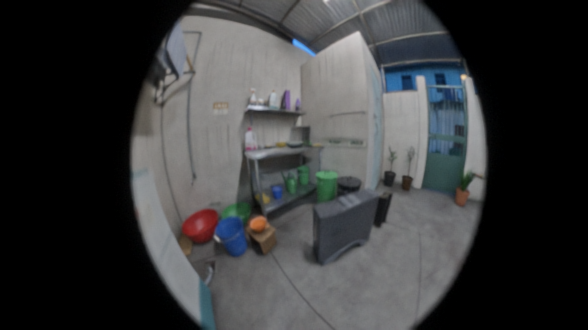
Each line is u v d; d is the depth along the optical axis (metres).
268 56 1.365
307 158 2.065
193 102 0.783
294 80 1.808
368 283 0.499
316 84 1.639
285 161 1.897
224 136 1.153
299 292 0.509
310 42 1.739
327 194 1.397
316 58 1.532
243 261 0.679
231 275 0.525
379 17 0.841
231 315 0.261
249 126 1.385
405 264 0.515
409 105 1.574
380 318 0.251
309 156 2.015
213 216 1.015
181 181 0.768
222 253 0.685
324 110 1.608
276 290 0.507
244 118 1.315
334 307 0.396
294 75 1.789
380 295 0.387
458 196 0.738
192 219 0.801
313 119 1.812
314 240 0.802
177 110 0.646
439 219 0.736
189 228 0.706
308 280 0.598
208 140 1.005
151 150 0.367
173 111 0.608
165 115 0.535
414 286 0.322
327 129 1.622
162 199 0.468
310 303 0.435
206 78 0.831
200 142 0.931
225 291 0.391
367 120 1.144
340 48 1.176
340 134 1.463
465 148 0.735
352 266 0.668
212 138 1.040
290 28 1.367
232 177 1.283
